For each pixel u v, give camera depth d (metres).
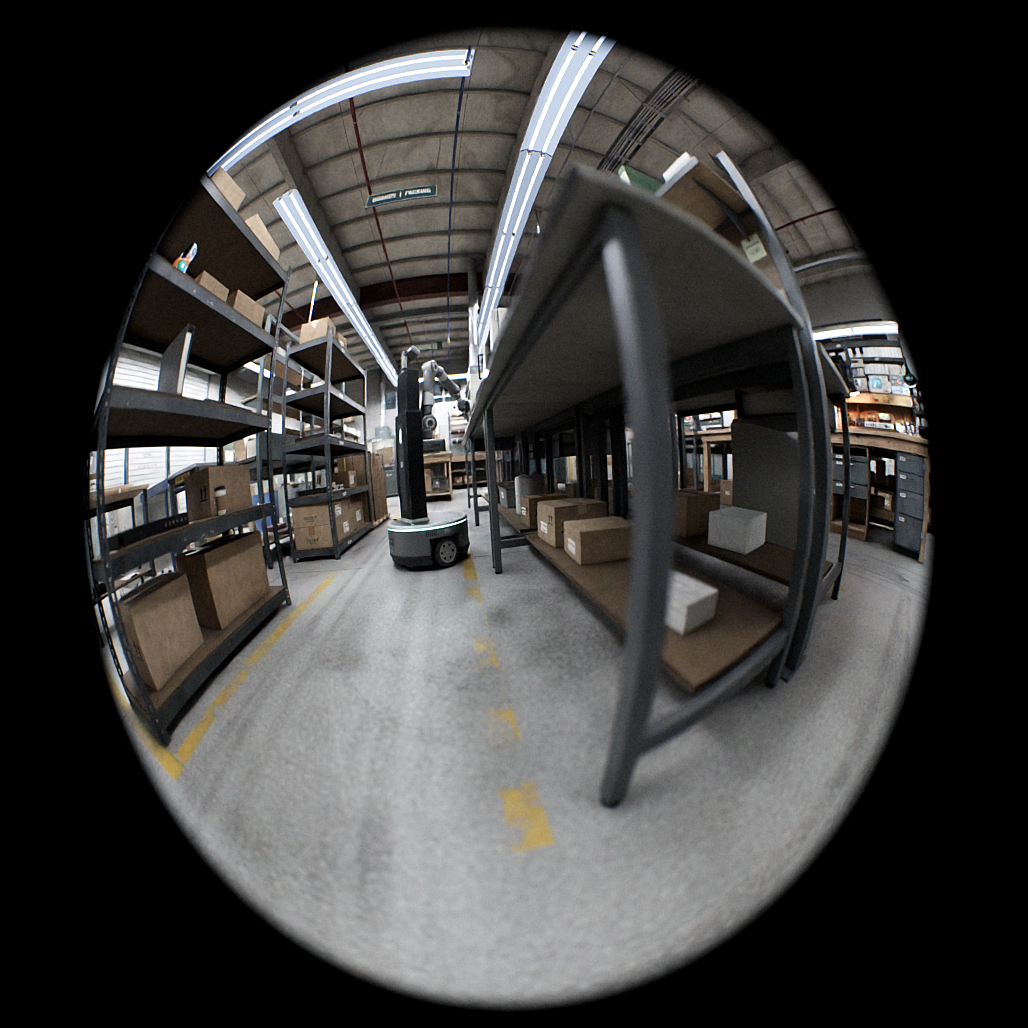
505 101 0.890
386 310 5.018
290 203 0.992
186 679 0.357
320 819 0.290
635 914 0.132
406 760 0.513
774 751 0.298
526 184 1.661
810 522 0.410
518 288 0.511
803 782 0.162
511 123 1.212
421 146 1.379
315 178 1.190
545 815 0.382
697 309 0.474
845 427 0.529
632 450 0.314
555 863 0.275
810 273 1.379
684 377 0.829
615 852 0.271
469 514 4.009
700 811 0.281
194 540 0.552
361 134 0.897
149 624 0.255
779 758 0.271
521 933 0.140
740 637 0.494
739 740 0.392
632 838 0.289
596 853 0.280
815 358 0.345
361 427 8.517
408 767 0.494
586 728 0.597
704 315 0.490
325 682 0.741
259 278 0.846
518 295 0.518
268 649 0.838
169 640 0.354
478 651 0.977
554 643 0.992
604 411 1.962
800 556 0.433
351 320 3.667
